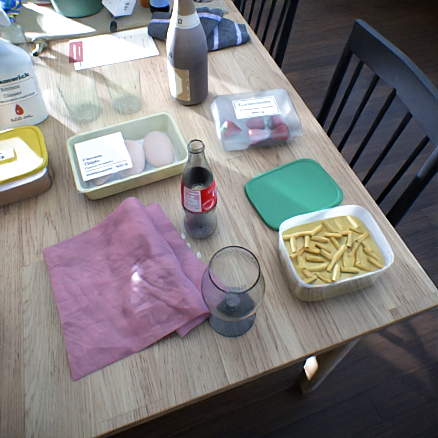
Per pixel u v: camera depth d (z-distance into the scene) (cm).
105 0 115.9
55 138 87.2
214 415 118.1
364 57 98.2
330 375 125.7
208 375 57.3
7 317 62.1
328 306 64.2
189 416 117.8
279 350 59.7
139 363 58.2
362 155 187.0
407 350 131.0
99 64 104.9
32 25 116.1
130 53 108.2
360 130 197.9
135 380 56.7
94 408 54.4
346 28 259.5
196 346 59.8
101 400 55.0
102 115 92.3
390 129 198.8
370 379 125.2
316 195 77.6
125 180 74.2
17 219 73.7
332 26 260.8
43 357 58.4
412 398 122.0
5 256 68.8
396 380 125.1
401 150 189.6
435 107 79.1
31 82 82.8
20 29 114.5
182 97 92.5
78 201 76.5
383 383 124.5
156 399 55.2
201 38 83.8
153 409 54.4
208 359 58.7
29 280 66.1
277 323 62.3
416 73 83.9
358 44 98.9
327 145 87.4
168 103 95.5
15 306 63.2
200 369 57.8
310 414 118.7
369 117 204.3
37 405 54.5
